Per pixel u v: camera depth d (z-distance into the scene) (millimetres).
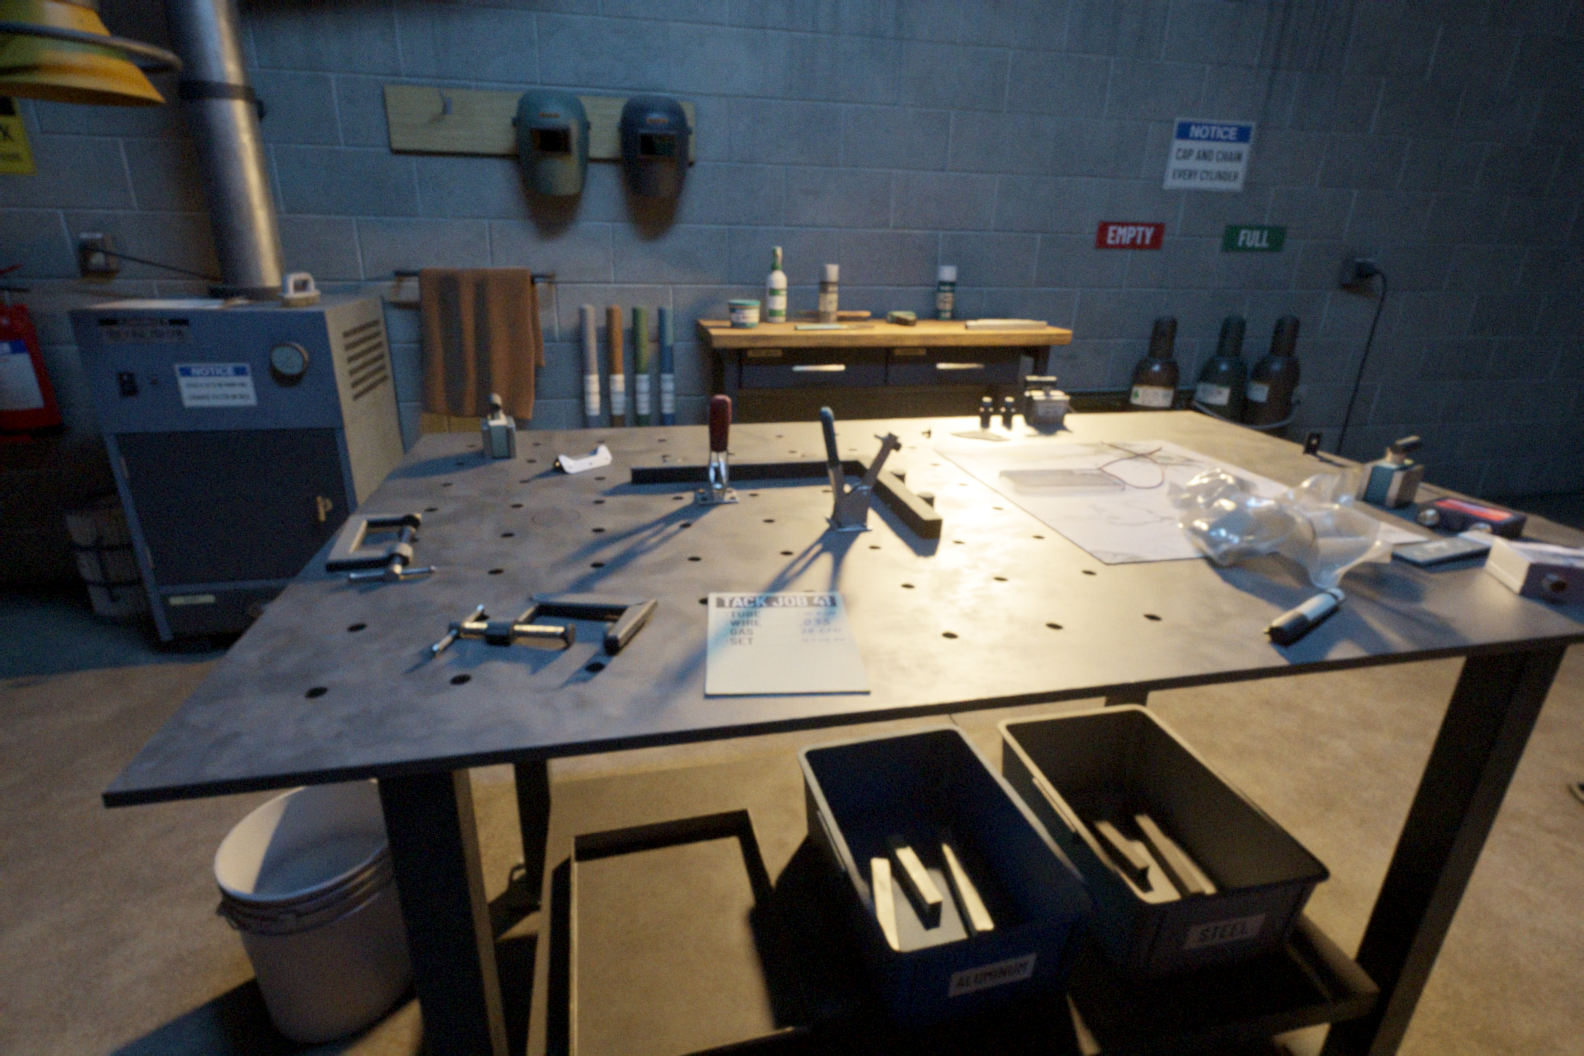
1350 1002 1054
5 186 2247
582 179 2449
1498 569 809
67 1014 1210
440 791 640
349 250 2484
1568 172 3349
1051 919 970
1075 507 996
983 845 1257
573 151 2361
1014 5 2653
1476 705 927
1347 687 2193
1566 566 753
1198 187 3013
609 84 2480
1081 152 2874
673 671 605
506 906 1421
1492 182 3286
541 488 1028
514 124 2353
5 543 2561
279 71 2293
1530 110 3209
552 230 2588
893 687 590
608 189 2583
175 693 2042
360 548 823
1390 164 3158
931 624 688
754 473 1079
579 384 2777
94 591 2378
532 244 2590
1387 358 3480
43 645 2258
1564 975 1332
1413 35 2991
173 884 1453
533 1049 960
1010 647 652
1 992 1243
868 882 1214
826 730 1950
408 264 2533
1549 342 3645
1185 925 1028
